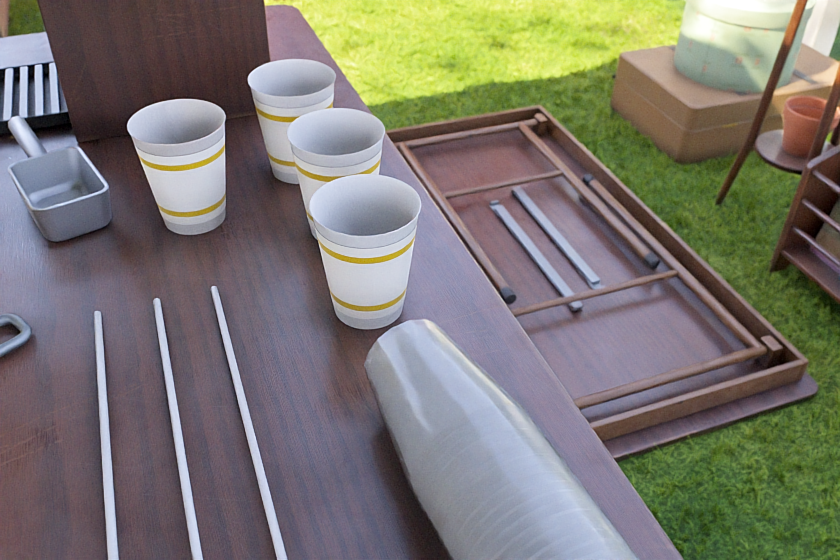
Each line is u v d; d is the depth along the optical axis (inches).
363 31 116.11
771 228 78.80
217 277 26.11
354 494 19.71
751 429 58.95
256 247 27.40
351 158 24.99
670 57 93.98
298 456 20.58
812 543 51.83
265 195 29.88
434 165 86.47
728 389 59.50
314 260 26.89
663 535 18.95
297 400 22.06
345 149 27.84
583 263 72.72
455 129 90.87
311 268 26.56
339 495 19.68
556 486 16.33
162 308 24.90
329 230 21.77
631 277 72.16
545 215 79.51
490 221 78.54
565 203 81.22
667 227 74.85
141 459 20.41
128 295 25.34
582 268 72.15
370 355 23.46
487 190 80.67
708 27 85.26
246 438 21.00
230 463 20.36
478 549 15.96
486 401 18.11
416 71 105.13
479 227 77.73
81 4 29.52
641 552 18.59
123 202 29.38
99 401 21.48
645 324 67.32
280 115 28.33
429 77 103.32
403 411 18.82
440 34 115.07
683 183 85.86
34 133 33.22
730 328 65.11
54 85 35.34
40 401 21.85
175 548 18.46
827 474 55.89
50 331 24.00
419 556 18.42
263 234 27.98
